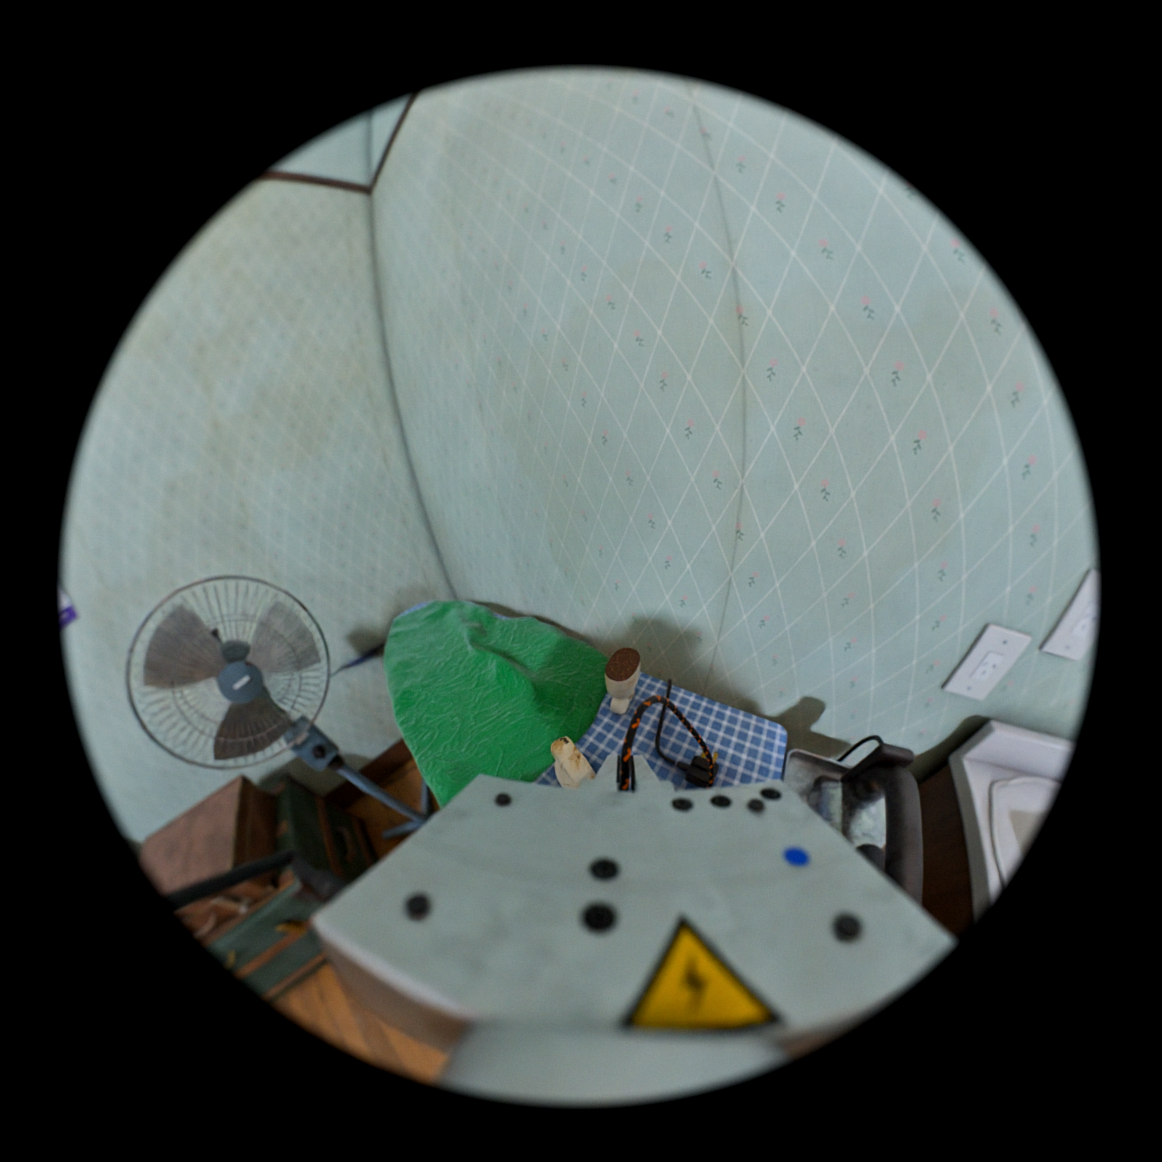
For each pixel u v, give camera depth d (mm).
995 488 79
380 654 924
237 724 249
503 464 530
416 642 579
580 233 196
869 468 170
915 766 203
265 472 476
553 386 364
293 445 523
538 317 308
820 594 260
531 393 396
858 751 277
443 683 451
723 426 254
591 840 59
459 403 527
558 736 338
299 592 641
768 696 370
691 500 325
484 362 420
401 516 898
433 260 336
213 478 350
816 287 115
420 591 1033
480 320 369
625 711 353
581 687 415
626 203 146
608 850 55
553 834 62
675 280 187
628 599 484
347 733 819
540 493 501
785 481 238
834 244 78
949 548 133
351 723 834
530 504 535
